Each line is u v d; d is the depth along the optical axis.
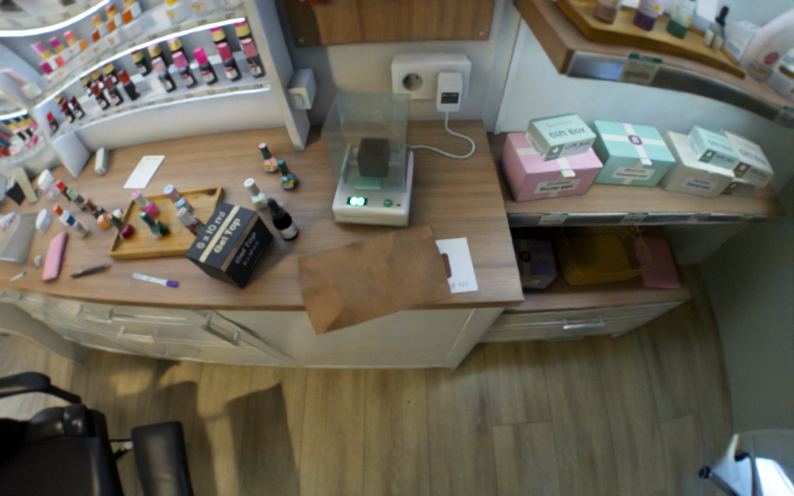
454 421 1.175
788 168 0.796
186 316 0.630
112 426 1.108
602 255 0.977
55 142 0.581
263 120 0.719
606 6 0.360
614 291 0.916
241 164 0.678
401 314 0.612
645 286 0.917
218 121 0.711
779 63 0.418
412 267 0.522
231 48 0.558
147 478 0.688
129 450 0.968
